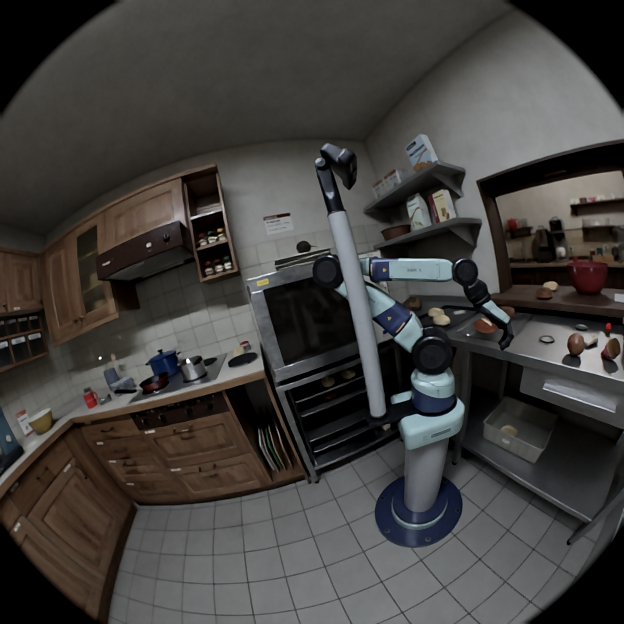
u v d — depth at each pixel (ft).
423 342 1.649
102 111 1.092
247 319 4.863
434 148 3.193
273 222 4.787
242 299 4.782
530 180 1.849
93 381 3.670
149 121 2.082
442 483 2.570
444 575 0.951
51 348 2.795
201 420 2.946
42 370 2.255
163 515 2.620
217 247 3.879
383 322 1.841
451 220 2.886
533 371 1.421
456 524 1.729
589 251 3.354
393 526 2.116
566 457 1.073
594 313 1.051
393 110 3.499
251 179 4.498
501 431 2.181
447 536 1.598
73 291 2.573
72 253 2.451
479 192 2.771
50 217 2.226
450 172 2.895
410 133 3.521
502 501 1.619
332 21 0.924
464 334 2.596
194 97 2.072
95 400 2.635
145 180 3.642
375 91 2.853
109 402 2.710
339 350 3.341
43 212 1.854
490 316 1.481
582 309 1.257
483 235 3.095
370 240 5.541
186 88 1.759
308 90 2.750
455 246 3.887
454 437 2.956
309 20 0.895
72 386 3.335
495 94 1.201
